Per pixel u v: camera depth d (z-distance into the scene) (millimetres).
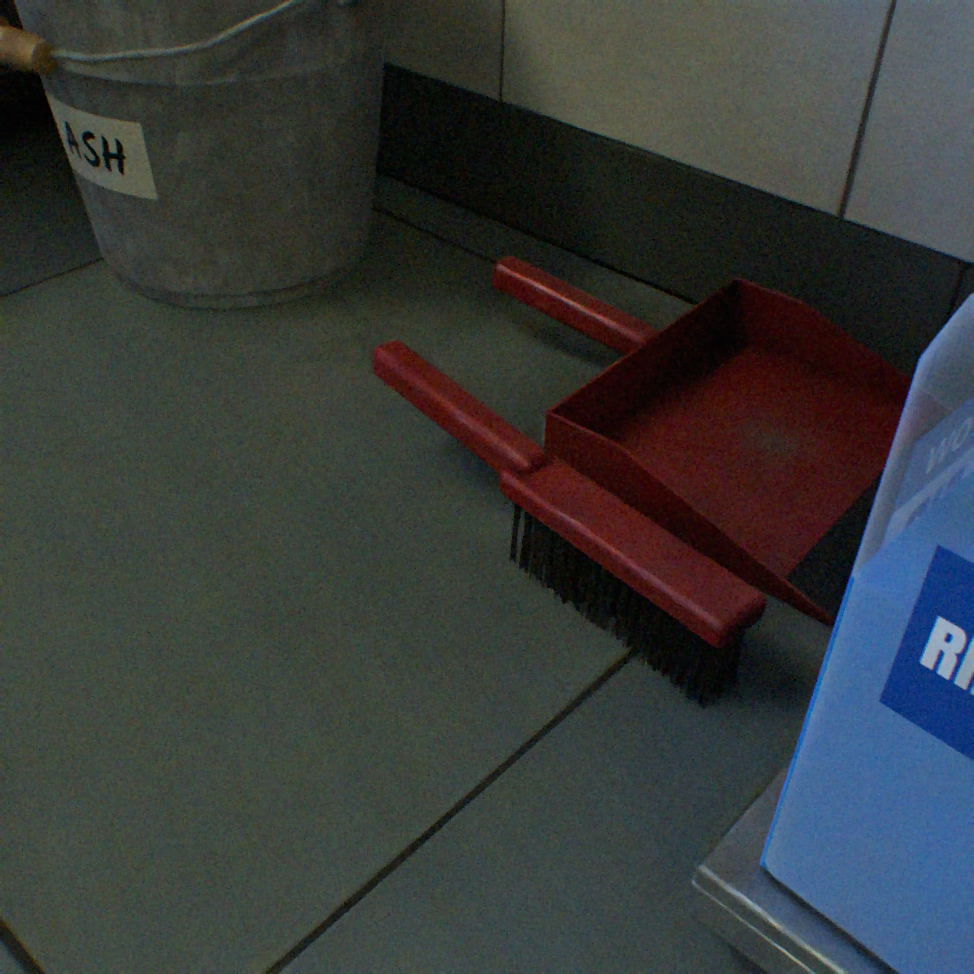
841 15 668
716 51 736
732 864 401
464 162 945
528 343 796
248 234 780
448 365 771
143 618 575
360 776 501
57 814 482
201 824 479
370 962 433
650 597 521
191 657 555
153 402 729
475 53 881
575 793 496
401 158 997
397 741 516
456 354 782
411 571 607
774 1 693
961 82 638
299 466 678
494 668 553
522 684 545
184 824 479
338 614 580
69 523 632
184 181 746
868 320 750
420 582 600
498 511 648
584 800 494
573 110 839
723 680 530
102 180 769
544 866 467
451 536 630
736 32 720
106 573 601
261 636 567
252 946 437
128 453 685
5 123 1103
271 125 731
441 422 613
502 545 625
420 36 914
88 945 436
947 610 287
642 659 560
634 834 480
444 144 952
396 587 597
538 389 750
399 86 957
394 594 592
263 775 500
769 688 547
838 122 700
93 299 833
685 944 441
